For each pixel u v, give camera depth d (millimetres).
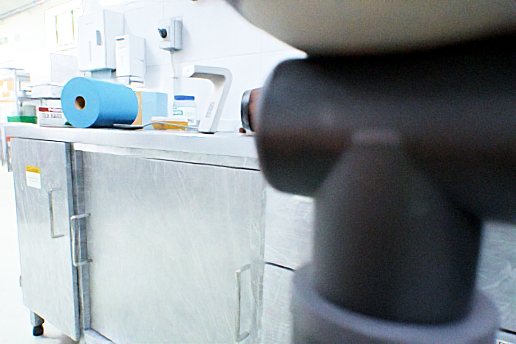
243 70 1567
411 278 170
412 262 169
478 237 177
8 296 1871
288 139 195
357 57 188
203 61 1698
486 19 144
